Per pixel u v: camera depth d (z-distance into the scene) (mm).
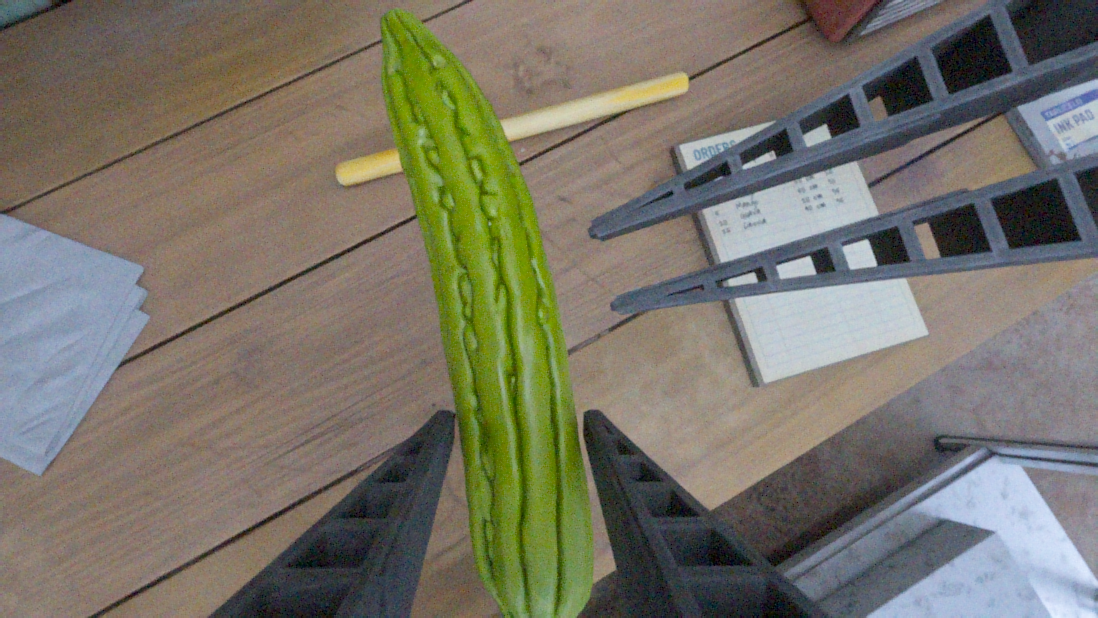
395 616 81
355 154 443
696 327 426
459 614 382
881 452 1165
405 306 421
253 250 425
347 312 419
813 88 468
